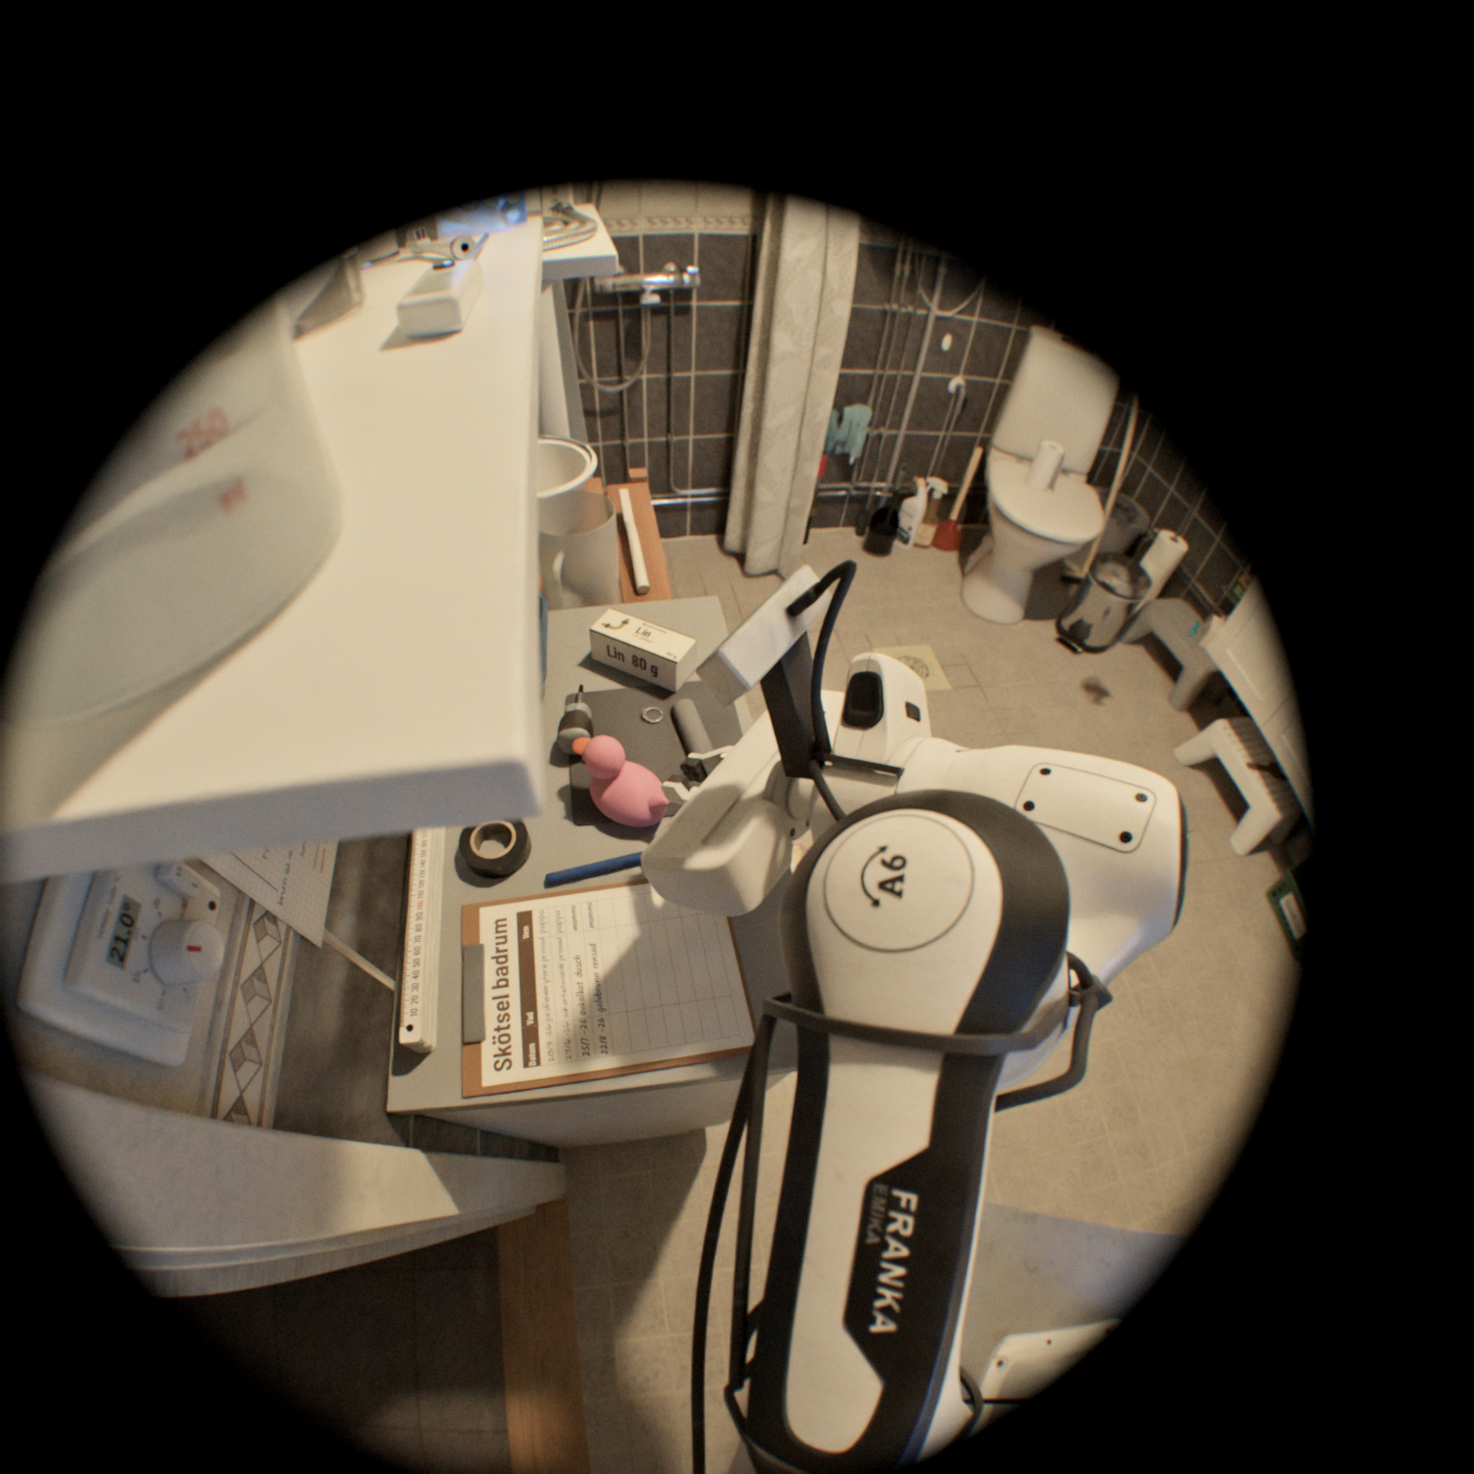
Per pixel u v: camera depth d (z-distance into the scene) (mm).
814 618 304
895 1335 149
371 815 97
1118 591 1632
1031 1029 168
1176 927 1352
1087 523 1515
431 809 97
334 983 378
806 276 1241
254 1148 253
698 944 479
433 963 466
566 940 483
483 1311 1014
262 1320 987
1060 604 1979
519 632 104
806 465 1727
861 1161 170
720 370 1666
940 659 1834
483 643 102
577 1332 996
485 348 181
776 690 311
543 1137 852
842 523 2177
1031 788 254
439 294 180
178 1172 202
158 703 99
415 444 144
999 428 1699
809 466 1645
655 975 466
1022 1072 241
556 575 827
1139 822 223
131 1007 185
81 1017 170
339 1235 314
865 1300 156
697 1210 1100
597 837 536
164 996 202
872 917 185
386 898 481
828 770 326
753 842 345
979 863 174
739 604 1978
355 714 95
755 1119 206
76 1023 168
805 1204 177
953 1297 147
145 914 198
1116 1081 1179
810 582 306
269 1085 291
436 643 103
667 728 596
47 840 90
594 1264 1056
